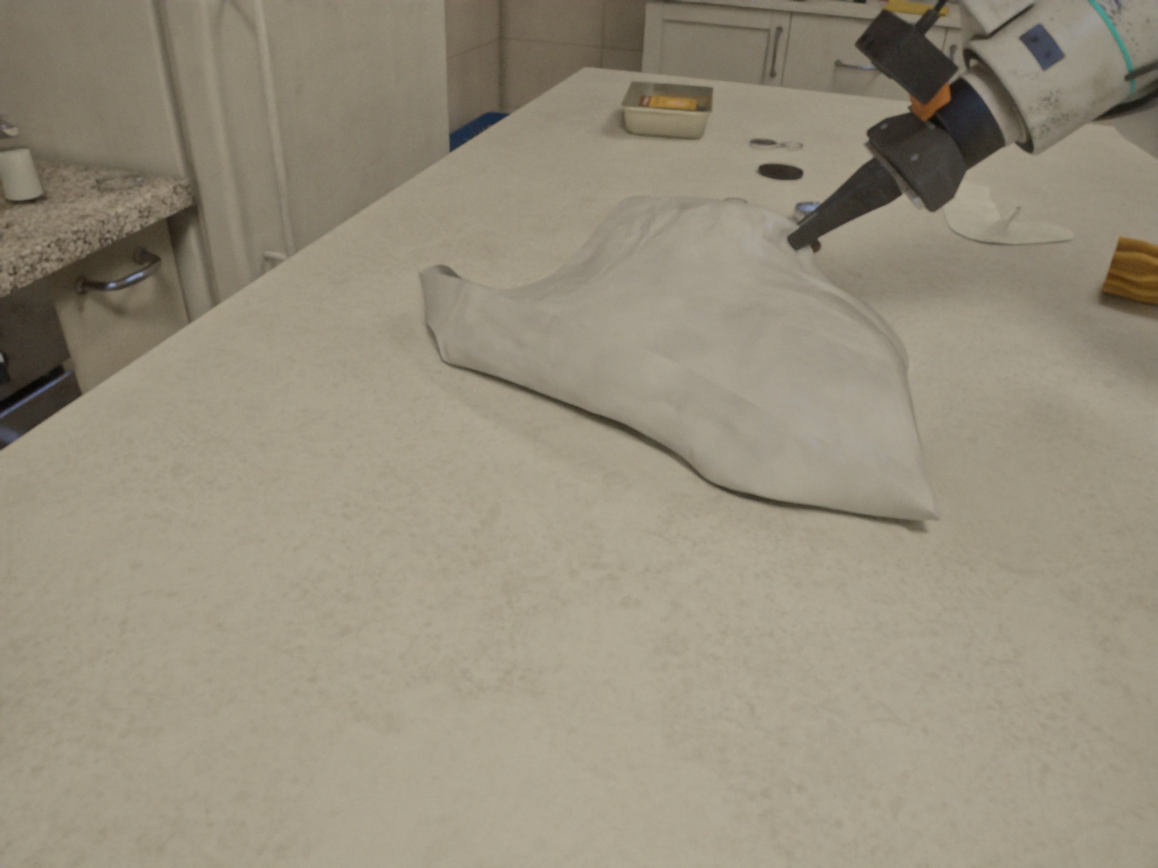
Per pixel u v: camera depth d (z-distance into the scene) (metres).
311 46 1.081
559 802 0.388
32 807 0.373
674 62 2.755
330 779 0.393
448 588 0.500
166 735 0.408
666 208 0.730
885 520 0.567
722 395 0.577
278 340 0.741
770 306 0.622
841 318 0.613
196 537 0.527
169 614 0.473
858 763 0.411
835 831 0.381
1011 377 0.738
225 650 0.454
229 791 0.385
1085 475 0.619
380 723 0.420
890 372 0.584
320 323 0.770
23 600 0.476
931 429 0.663
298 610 0.480
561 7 3.161
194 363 0.703
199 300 1.090
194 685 0.434
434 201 1.050
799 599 0.503
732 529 0.554
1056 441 0.656
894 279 0.906
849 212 0.663
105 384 0.671
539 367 0.646
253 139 1.011
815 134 1.394
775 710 0.436
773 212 0.682
